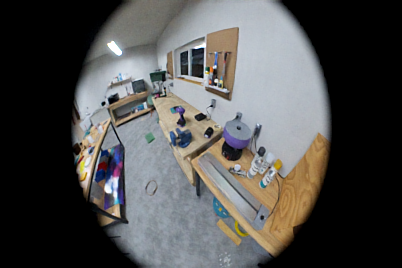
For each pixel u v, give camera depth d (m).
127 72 2.347
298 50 0.238
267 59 0.453
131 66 2.364
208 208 1.075
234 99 0.850
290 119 0.438
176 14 1.060
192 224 0.889
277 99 0.494
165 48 1.935
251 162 0.696
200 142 0.889
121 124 2.634
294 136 0.429
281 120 0.506
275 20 0.264
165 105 1.606
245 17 0.418
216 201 0.912
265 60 0.469
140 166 1.500
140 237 0.594
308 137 0.324
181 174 1.503
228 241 0.693
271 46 0.385
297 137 0.407
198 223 0.904
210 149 0.847
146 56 2.608
